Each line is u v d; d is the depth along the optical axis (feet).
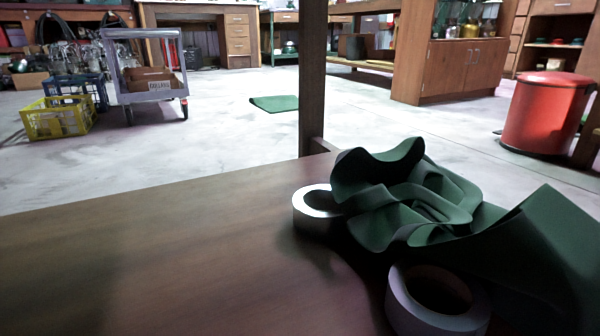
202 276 1.440
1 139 5.913
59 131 5.888
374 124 6.613
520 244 1.006
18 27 12.453
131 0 15.048
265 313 1.249
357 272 1.455
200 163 4.765
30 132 5.715
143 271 1.473
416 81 7.920
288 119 7.040
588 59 9.649
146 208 1.994
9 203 3.707
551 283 0.981
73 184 4.151
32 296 1.340
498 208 1.801
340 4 11.415
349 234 1.723
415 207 1.972
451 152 5.092
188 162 4.805
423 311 1.075
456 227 1.682
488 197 3.736
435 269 1.285
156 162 4.817
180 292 1.353
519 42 11.384
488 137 5.768
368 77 12.940
